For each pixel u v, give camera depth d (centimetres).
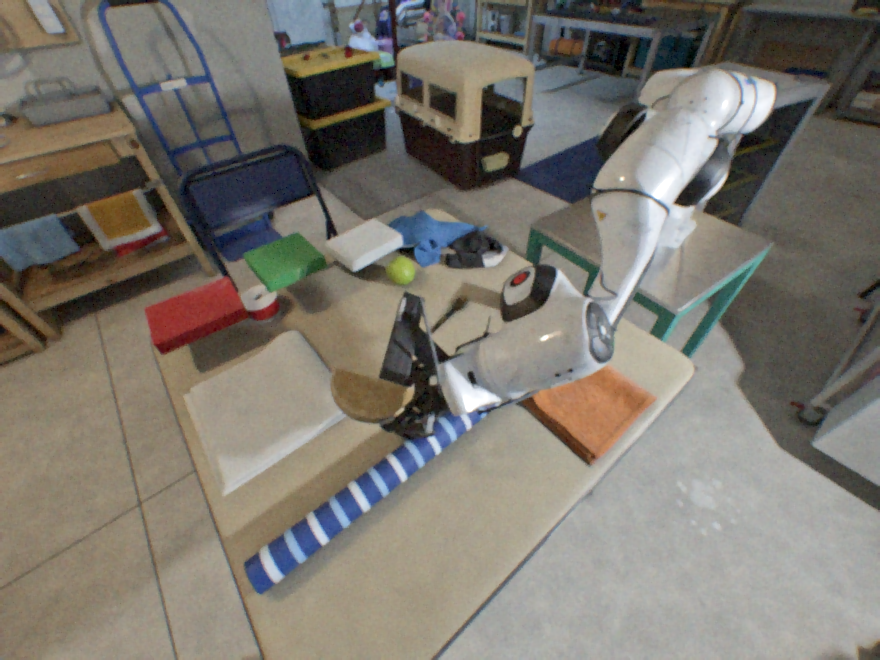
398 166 310.0
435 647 46.5
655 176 50.1
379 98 311.8
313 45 305.6
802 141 318.2
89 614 107.6
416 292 92.8
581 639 100.4
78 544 120.4
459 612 48.8
